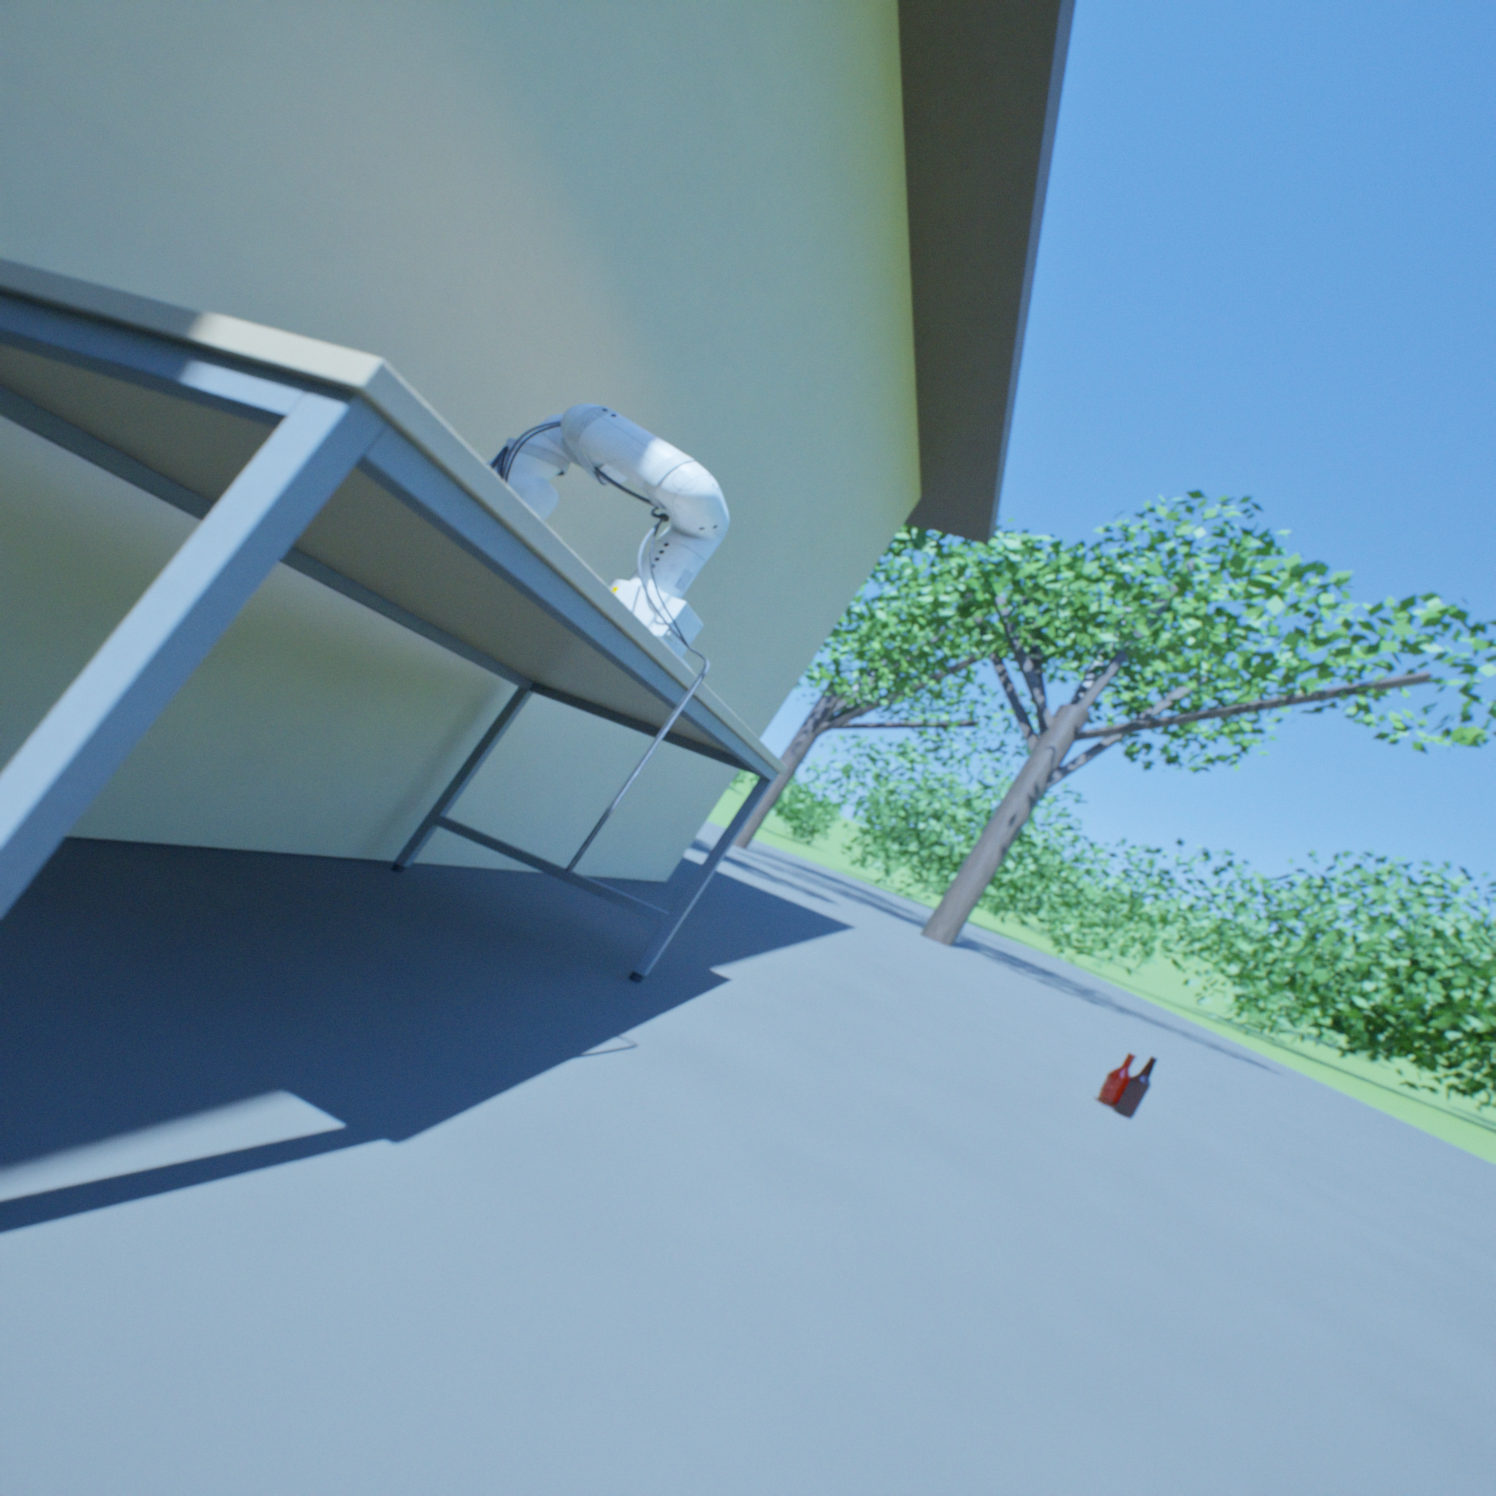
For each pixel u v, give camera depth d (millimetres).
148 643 505
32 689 1335
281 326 1371
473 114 1462
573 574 836
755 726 4740
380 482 614
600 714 2328
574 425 1160
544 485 1280
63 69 1001
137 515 1333
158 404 775
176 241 1187
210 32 1099
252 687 1691
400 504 798
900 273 3271
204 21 1088
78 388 842
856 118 2465
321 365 527
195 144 1148
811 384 3114
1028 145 2612
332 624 1782
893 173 2818
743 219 2258
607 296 1972
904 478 4704
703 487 1123
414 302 1553
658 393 2338
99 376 756
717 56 1875
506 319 1754
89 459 1115
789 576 3960
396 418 554
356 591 1635
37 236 1059
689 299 2239
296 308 1377
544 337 1870
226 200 1213
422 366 1640
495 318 1729
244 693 1682
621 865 4057
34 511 1211
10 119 985
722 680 3920
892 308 3377
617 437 1141
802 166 2361
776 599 3972
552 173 1664
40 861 513
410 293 1537
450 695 2248
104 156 1073
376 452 566
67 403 945
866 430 3829
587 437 1153
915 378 4018
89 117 1042
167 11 1053
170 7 1053
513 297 1740
